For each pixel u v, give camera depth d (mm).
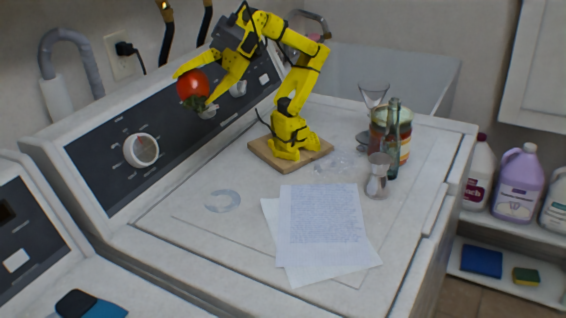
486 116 1593
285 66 1513
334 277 645
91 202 738
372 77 1706
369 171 866
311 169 884
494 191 1543
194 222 769
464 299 1667
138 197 809
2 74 784
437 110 1228
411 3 1529
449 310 1631
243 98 1070
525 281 1627
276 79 1180
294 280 646
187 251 715
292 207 785
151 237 746
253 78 1109
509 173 1448
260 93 1121
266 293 631
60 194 743
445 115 1462
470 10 1438
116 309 614
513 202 1480
